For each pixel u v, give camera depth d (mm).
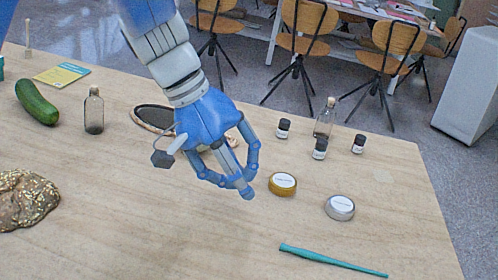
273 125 915
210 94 513
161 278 477
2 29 149
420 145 2796
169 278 480
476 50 2736
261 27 3752
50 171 604
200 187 664
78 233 508
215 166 728
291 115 978
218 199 646
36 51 995
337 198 684
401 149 931
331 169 797
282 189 681
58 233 498
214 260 526
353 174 795
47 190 533
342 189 742
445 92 2968
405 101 3519
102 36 3438
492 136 3205
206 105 499
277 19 3419
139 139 750
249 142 558
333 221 652
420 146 2781
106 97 864
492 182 2497
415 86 3952
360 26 5882
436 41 6197
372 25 5546
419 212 716
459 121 2910
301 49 2729
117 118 798
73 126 734
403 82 3983
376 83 2930
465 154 2801
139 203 594
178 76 481
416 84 4016
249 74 3339
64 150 662
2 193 489
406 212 709
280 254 562
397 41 2598
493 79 2674
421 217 702
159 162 455
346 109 3104
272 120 935
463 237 1924
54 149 657
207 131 492
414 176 830
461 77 2855
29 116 726
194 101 500
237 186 521
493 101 2850
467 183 2430
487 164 2721
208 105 500
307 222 639
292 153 824
